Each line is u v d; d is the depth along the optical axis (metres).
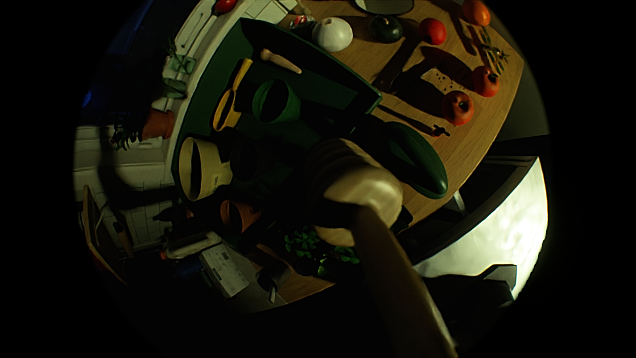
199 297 0.857
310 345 1.581
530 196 0.104
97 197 0.191
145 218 0.461
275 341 1.748
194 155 0.449
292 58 0.343
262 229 0.415
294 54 0.340
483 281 0.144
